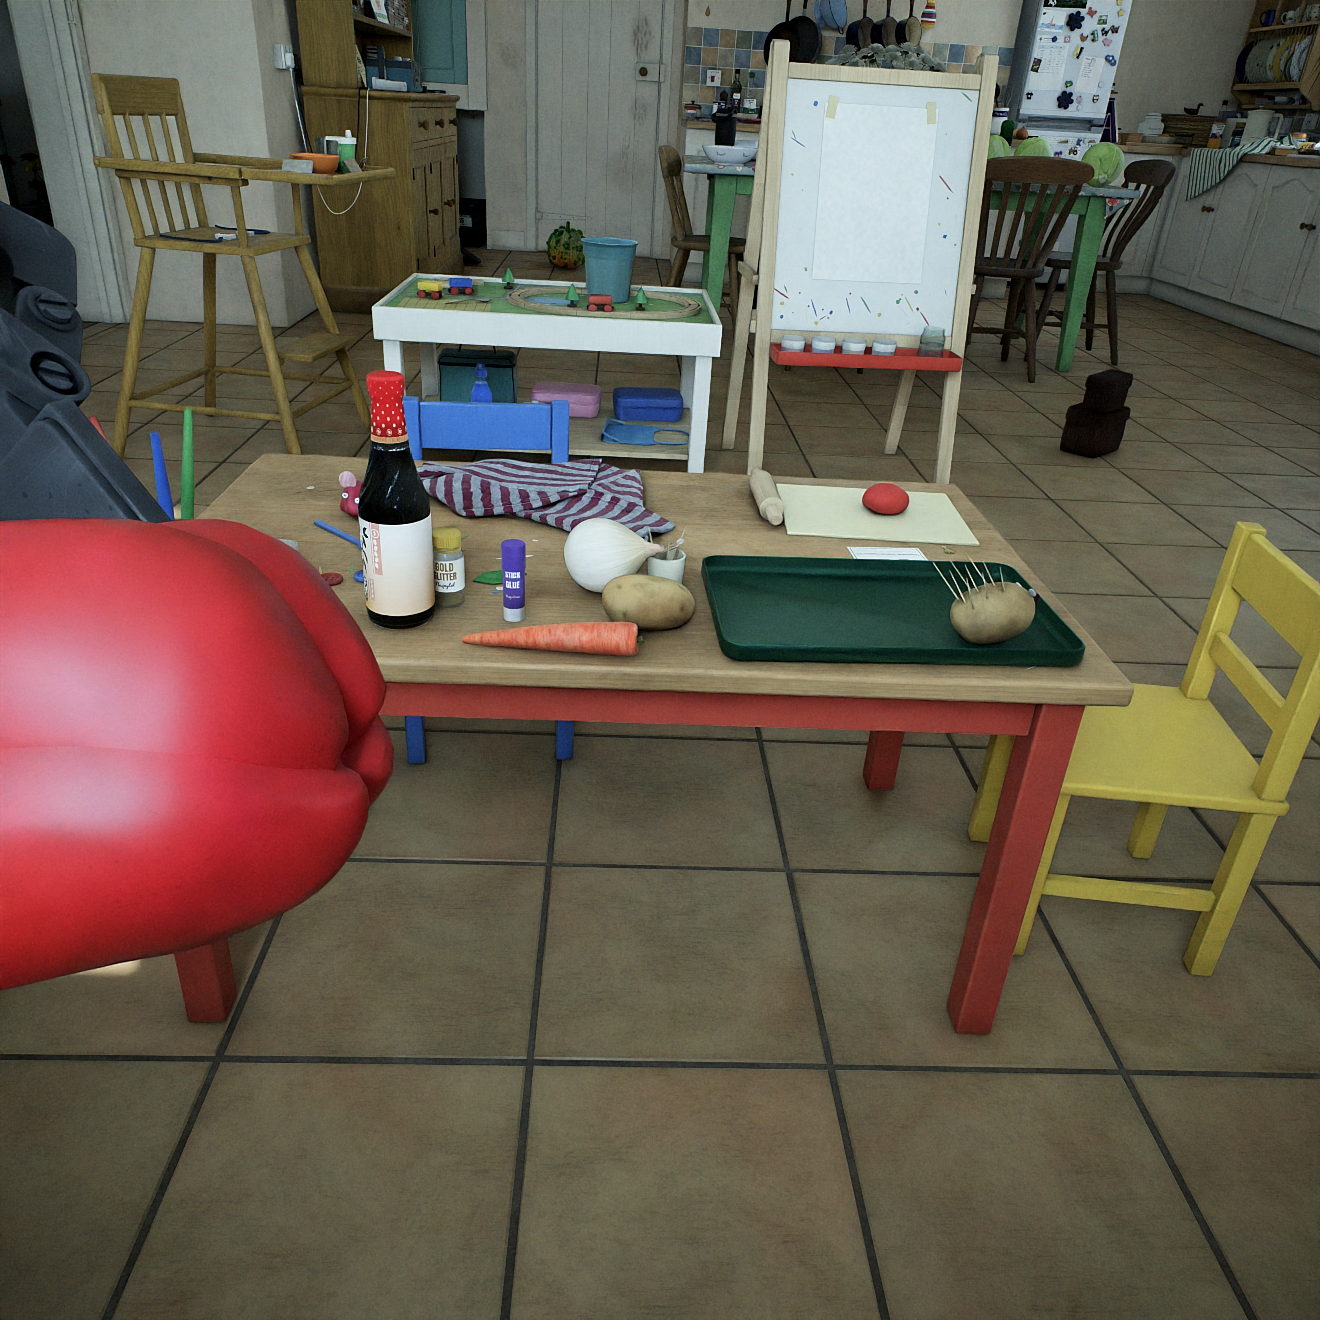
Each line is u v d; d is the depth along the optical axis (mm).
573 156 7100
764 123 2716
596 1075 1157
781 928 1382
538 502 1282
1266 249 5779
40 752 128
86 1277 935
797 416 3746
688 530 1279
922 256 2748
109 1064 1135
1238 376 4816
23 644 128
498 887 1422
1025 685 978
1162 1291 979
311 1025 1196
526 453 3174
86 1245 960
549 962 1304
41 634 129
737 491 1422
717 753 1749
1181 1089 1186
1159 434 3799
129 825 128
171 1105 1094
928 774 1729
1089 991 1313
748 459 2853
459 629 1007
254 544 161
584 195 7217
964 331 2808
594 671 957
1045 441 3630
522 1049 1182
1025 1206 1047
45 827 126
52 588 131
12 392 187
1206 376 4778
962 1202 1046
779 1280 966
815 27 6214
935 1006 1275
